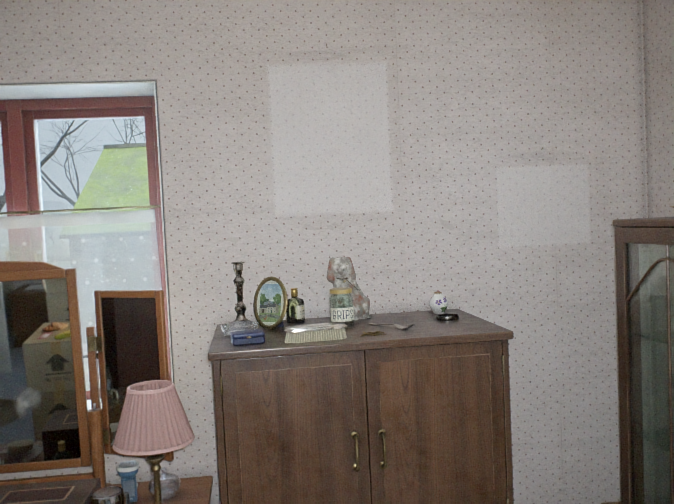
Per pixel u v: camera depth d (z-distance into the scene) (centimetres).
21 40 206.8
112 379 200.0
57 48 208.2
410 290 225.3
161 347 191.6
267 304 200.9
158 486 175.1
